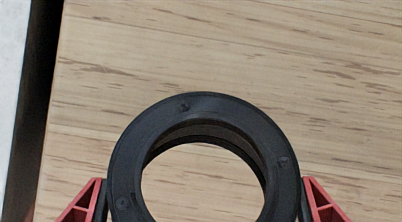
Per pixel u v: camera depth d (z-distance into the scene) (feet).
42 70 1.183
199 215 0.978
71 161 0.956
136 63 0.947
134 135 0.659
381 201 0.995
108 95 0.949
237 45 0.954
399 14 0.966
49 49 1.240
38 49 1.087
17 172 1.062
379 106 0.979
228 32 0.951
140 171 0.636
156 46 0.946
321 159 0.981
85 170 0.958
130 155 0.653
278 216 0.644
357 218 0.995
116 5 0.936
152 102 0.954
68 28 0.935
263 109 0.967
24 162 1.129
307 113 0.972
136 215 0.635
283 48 0.959
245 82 0.961
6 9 0.926
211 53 0.953
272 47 0.958
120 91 0.949
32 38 1.000
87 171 0.959
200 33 0.948
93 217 0.642
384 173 0.990
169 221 0.975
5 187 0.959
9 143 0.948
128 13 0.938
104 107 0.950
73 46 0.938
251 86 0.962
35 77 1.103
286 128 0.972
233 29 0.951
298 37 0.959
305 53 0.962
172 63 0.950
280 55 0.960
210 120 0.660
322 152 0.980
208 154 0.968
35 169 1.314
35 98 1.145
